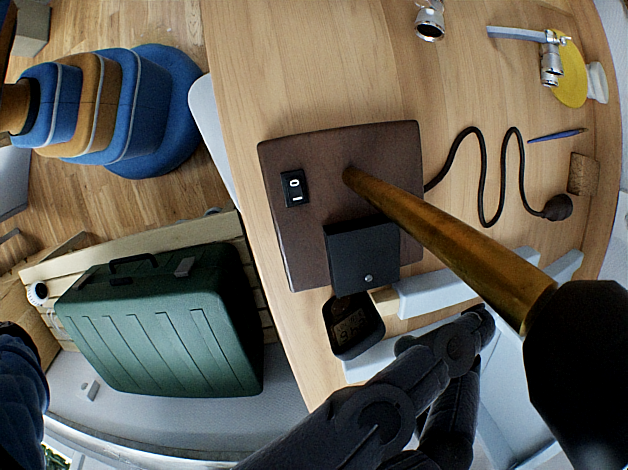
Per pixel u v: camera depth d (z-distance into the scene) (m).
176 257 0.544
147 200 1.008
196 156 0.975
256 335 0.612
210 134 0.372
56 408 0.401
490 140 0.193
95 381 0.552
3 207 0.623
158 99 0.634
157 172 0.838
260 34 0.144
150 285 0.433
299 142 0.158
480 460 0.264
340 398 0.057
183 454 0.357
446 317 0.269
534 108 0.184
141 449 0.345
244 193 0.187
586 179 0.198
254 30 0.143
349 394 0.054
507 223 0.232
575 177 0.208
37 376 0.094
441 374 0.057
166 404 0.537
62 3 0.455
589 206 0.254
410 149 0.167
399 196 0.094
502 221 0.229
